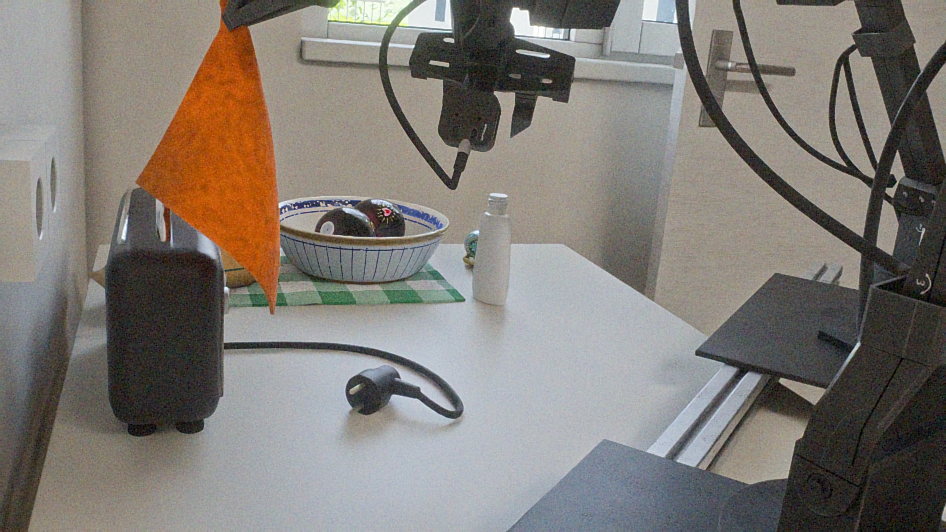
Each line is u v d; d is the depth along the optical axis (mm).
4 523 698
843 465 337
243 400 774
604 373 908
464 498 648
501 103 1650
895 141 426
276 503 619
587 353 959
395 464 688
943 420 387
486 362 910
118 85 1429
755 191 1650
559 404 824
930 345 326
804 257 1726
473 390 838
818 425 344
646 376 909
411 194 1643
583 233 1783
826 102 1642
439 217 1214
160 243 671
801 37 1588
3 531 693
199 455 674
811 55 1604
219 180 604
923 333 328
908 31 805
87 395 755
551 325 1039
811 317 998
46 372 964
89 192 1460
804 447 350
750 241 1678
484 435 750
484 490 662
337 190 1596
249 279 1046
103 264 1116
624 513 558
